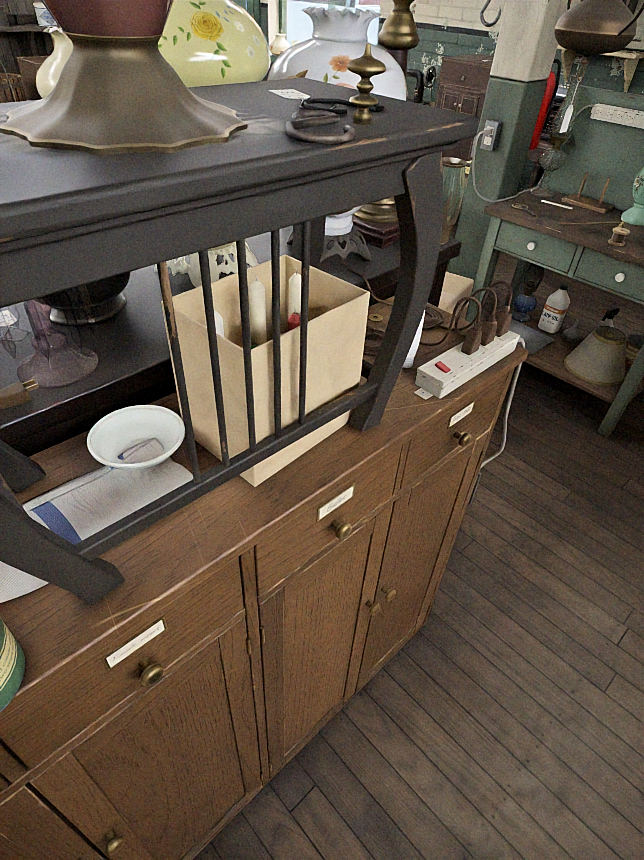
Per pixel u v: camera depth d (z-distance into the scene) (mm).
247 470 653
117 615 524
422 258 620
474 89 3541
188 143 385
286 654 912
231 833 1226
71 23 364
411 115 517
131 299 928
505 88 2167
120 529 512
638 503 2073
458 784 1322
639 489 2131
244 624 729
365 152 443
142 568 566
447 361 840
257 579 691
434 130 490
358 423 741
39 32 3478
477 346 852
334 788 1303
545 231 2149
